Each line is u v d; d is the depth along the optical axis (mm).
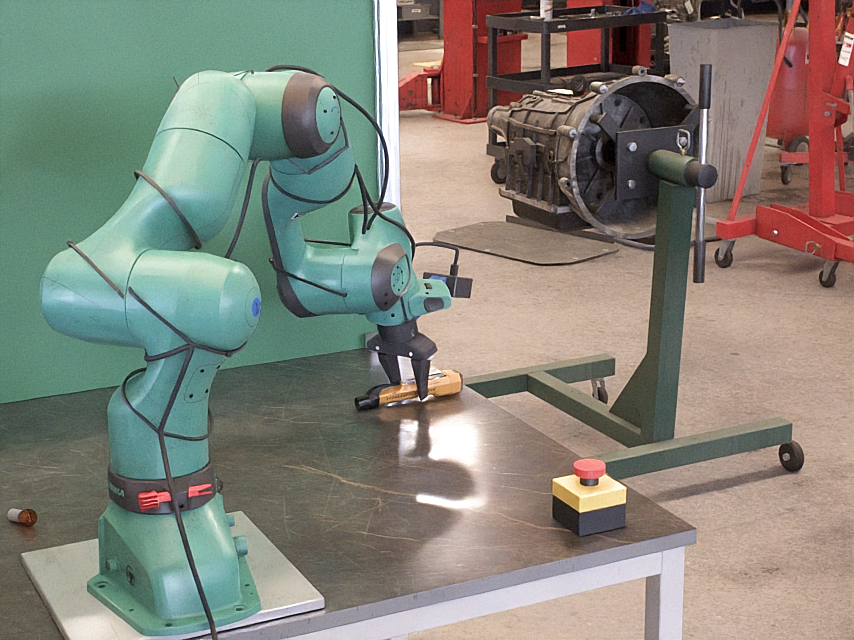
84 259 1734
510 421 2370
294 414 2414
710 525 4181
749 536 4110
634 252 7066
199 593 1675
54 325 1757
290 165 2060
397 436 2315
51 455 2261
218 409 2441
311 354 2697
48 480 2170
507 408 5091
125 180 2480
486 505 2064
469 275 6719
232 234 2581
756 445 4422
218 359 1727
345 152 2088
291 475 2175
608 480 1998
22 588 1847
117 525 1774
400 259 2276
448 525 2004
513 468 2188
